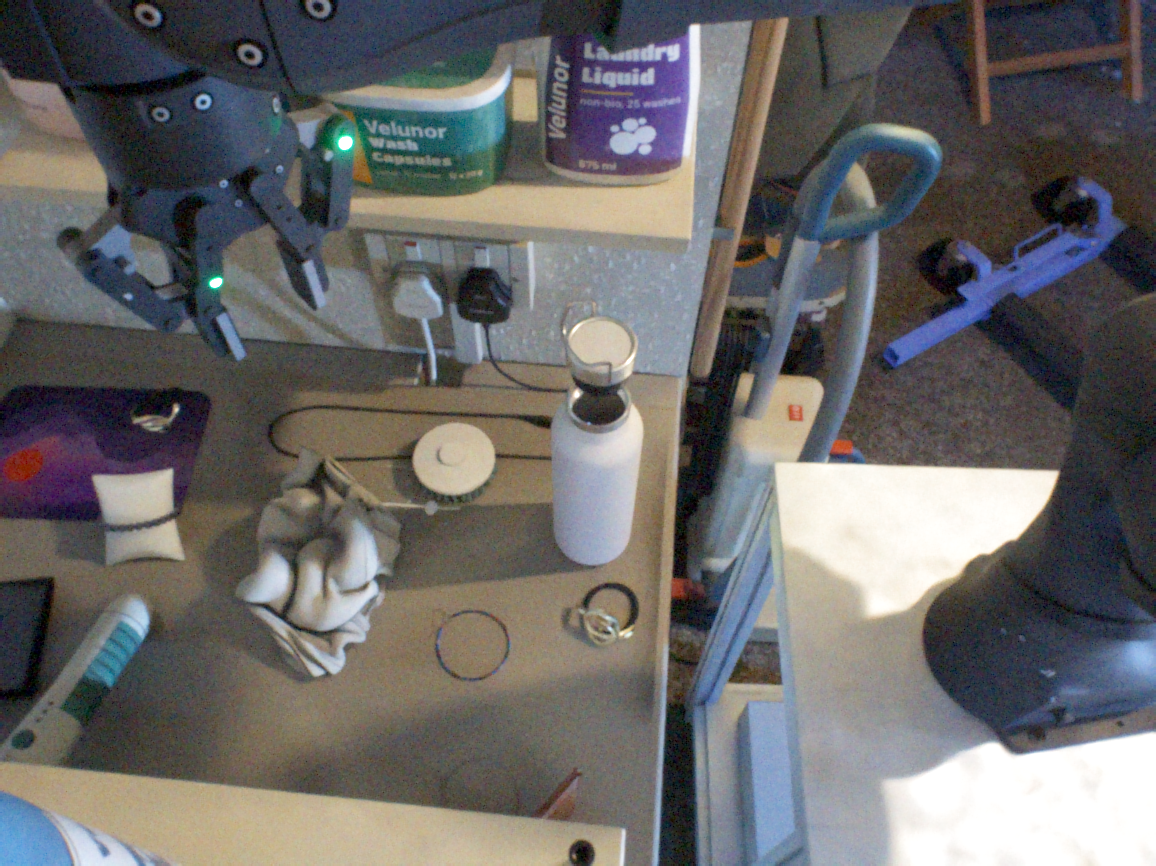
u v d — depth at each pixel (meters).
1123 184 2.441
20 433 0.960
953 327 2.084
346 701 0.823
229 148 0.359
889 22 1.273
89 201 0.651
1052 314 2.214
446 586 0.880
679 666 1.765
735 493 1.456
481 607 0.870
